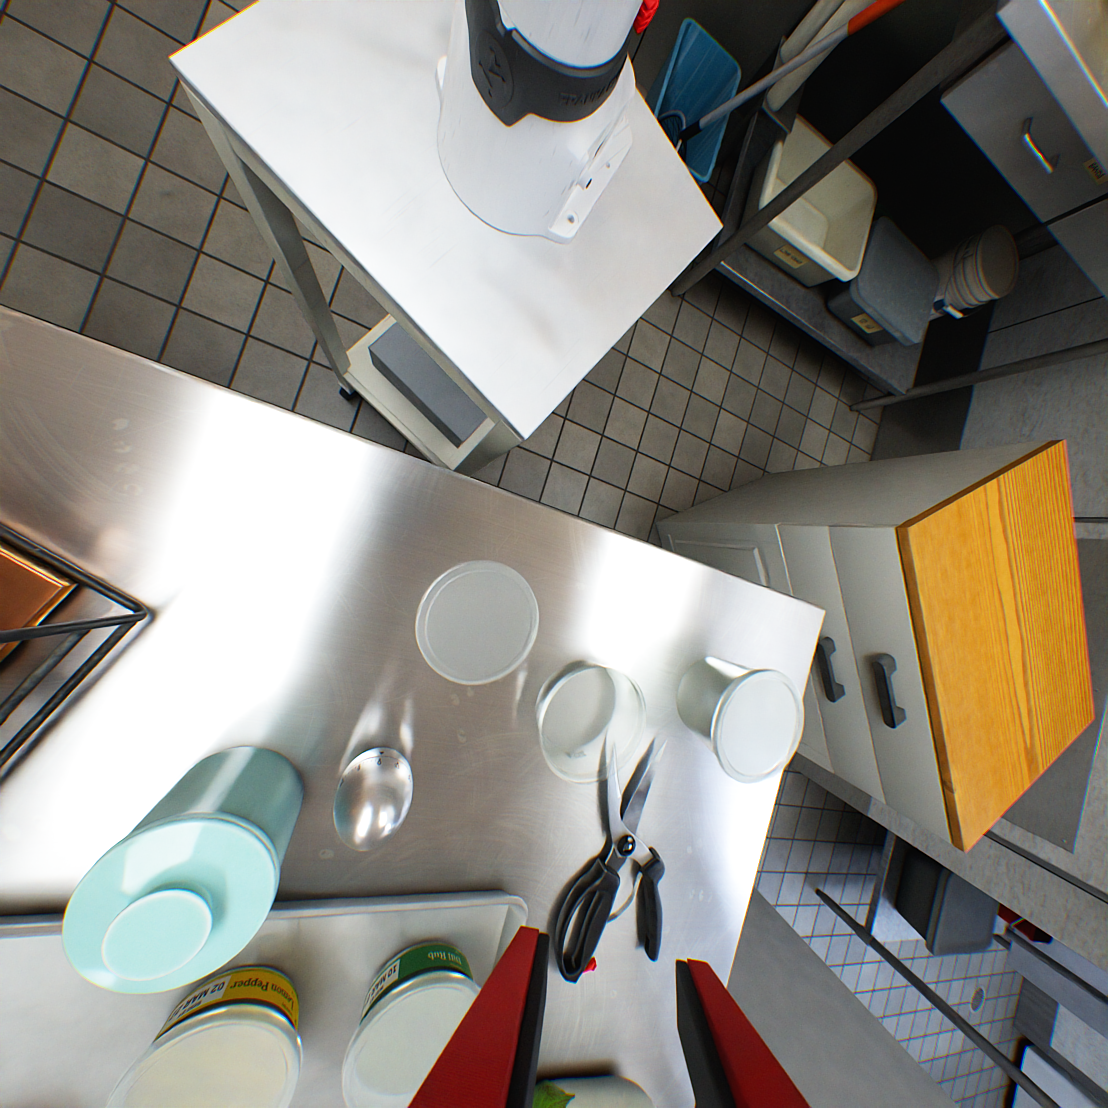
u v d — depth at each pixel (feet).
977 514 2.603
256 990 0.980
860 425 5.931
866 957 6.611
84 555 0.897
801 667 1.683
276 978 1.032
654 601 1.418
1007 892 3.682
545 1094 1.287
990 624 2.718
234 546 0.991
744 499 4.423
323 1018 1.104
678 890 1.519
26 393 0.853
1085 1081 7.516
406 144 1.168
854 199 4.235
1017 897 3.624
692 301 4.826
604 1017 1.433
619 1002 1.452
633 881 1.447
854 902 6.434
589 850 1.378
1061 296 4.586
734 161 4.932
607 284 1.406
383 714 1.129
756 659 1.595
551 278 1.336
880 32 3.630
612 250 1.406
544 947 0.208
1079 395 4.218
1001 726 2.830
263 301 3.375
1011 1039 8.425
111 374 0.897
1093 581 3.676
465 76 0.980
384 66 1.139
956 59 2.252
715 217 1.546
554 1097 1.280
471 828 1.232
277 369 3.433
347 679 1.093
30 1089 0.902
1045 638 2.982
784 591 3.370
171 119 3.117
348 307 3.591
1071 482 4.084
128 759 0.941
